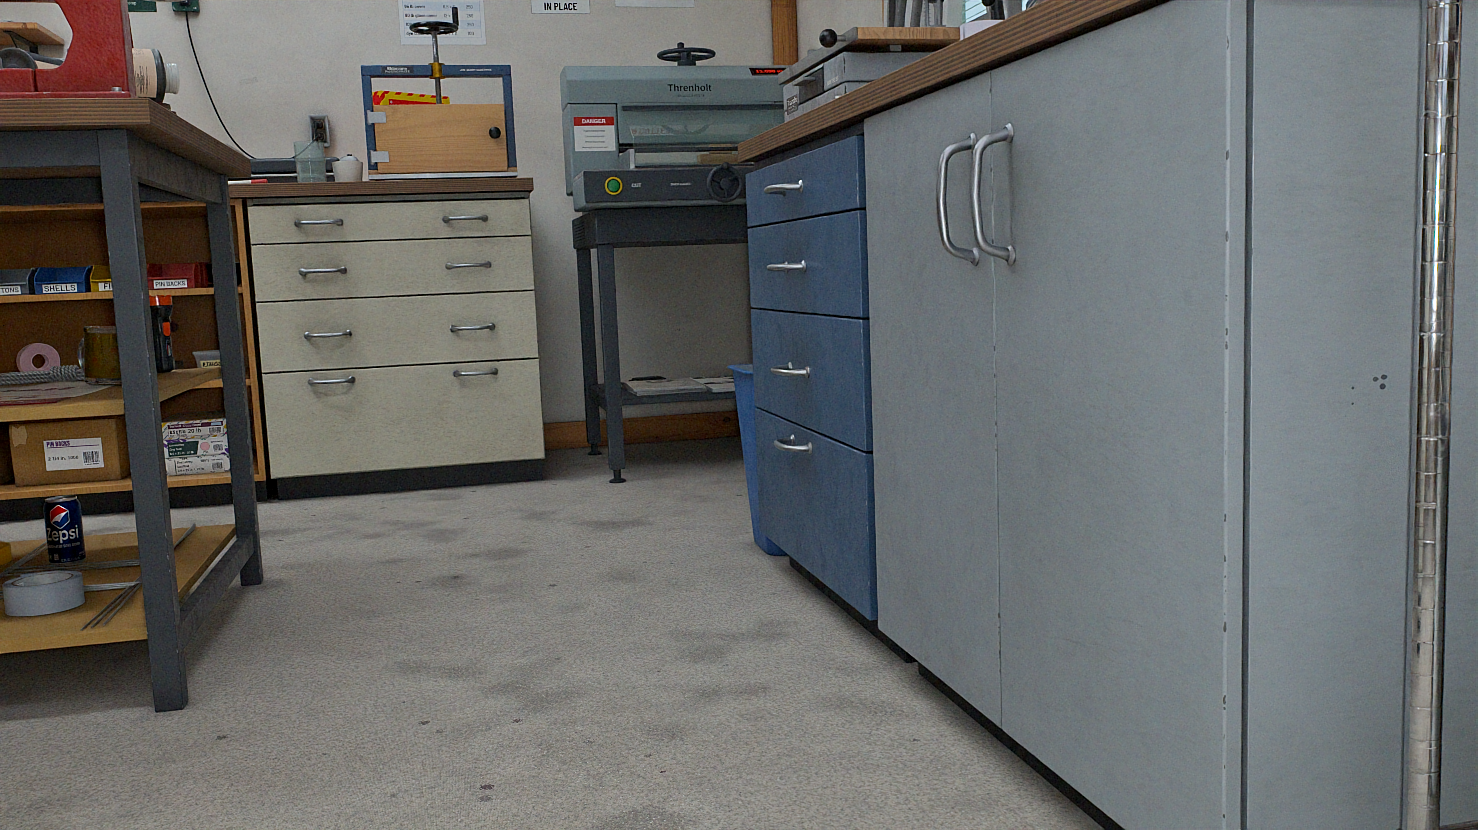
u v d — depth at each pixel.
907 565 1.705
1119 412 1.131
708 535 2.889
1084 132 1.159
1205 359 0.996
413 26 3.525
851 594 1.964
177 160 2.092
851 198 1.833
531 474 3.762
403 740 1.677
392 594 2.463
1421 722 0.926
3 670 2.065
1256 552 0.991
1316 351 0.984
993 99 1.343
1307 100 0.958
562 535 2.955
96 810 1.491
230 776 1.578
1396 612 1.028
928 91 1.540
